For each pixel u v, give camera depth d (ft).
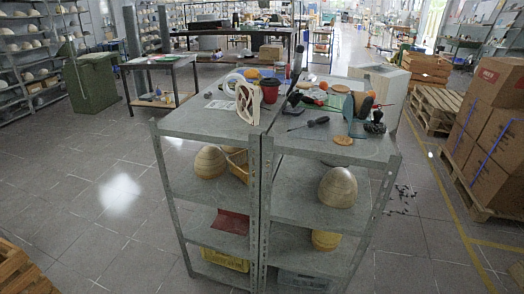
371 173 7.704
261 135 2.726
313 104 3.615
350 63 21.259
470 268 4.552
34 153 9.481
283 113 3.312
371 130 2.817
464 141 6.837
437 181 7.149
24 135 11.134
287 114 3.282
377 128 2.761
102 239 5.747
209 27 18.128
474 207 5.667
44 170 8.350
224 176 3.954
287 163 4.199
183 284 4.812
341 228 2.980
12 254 3.156
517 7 16.064
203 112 3.480
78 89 12.142
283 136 2.838
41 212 6.468
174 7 28.383
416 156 8.429
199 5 30.730
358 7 74.216
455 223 5.638
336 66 20.021
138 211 6.608
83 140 10.254
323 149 2.586
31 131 11.503
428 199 6.502
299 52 2.872
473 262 4.659
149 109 12.815
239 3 46.965
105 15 19.350
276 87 3.490
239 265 4.645
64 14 14.285
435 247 5.107
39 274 3.688
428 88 11.461
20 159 9.095
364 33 48.319
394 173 2.367
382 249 5.266
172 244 5.690
